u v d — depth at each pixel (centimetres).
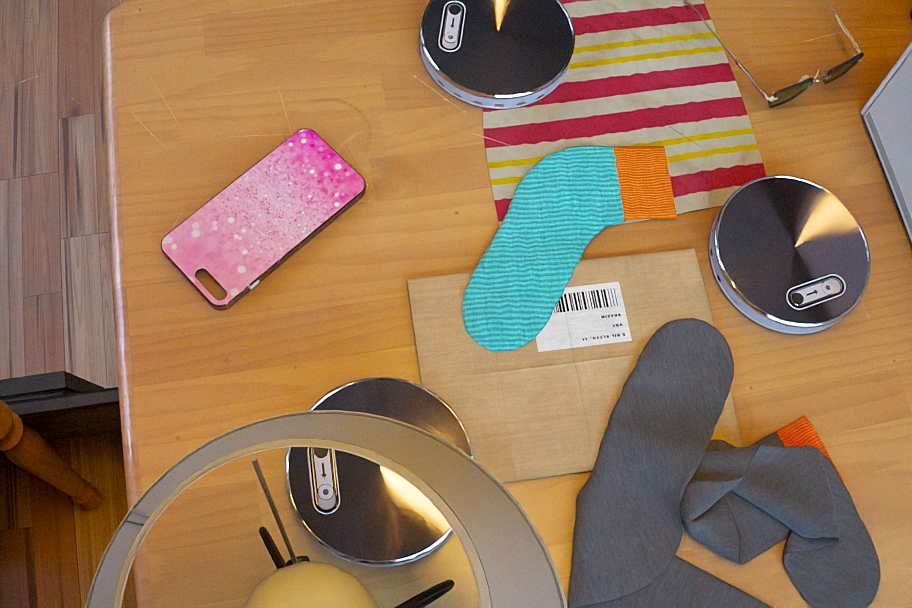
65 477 126.9
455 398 75.6
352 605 38.6
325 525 69.8
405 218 81.7
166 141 83.3
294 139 82.8
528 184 83.0
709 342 78.1
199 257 78.2
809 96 88.8
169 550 70.5
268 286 78.8
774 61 90.1
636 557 71.6
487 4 87.9
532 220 81.7
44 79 172.1
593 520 71.8
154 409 74.4
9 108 169.5
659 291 79.9
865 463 75.7
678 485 72.1
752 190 82.0
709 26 91.0
